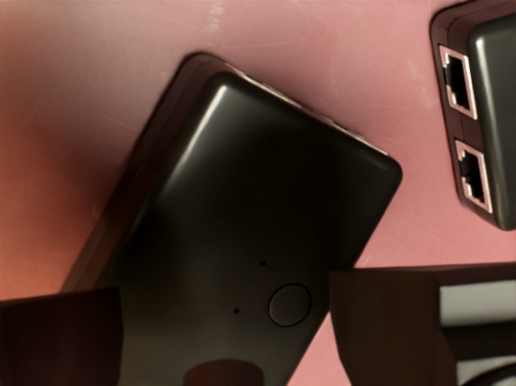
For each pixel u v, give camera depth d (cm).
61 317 17.6
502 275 15.5
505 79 26.3
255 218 24.5
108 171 25.2
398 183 25.9
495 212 27.4
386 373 18.6
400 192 28.5
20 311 15.7
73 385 18.1
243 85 23.7
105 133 24.9
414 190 28.7
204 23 25.3
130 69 24.8
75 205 25.1
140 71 24.9
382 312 18.4
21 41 23.7
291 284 25.3
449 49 26.8
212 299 24.5
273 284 25.0
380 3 27.0
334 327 22.3
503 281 15.3
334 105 27.2
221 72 23.6
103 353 20.1
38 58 23.9
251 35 25.8
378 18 27.1
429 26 27.7
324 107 27.1
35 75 24.0
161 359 24.3
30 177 24.5
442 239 29.4
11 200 24.4
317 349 28.7
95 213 25.3
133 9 24.5
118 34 24.5
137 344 24.0
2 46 23.5
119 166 25.3
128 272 23.6
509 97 26.5
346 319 20.9
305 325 25.7
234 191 24.1
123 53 24.7
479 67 26.0
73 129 24.6
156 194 23.5
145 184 23.7
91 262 24.2
